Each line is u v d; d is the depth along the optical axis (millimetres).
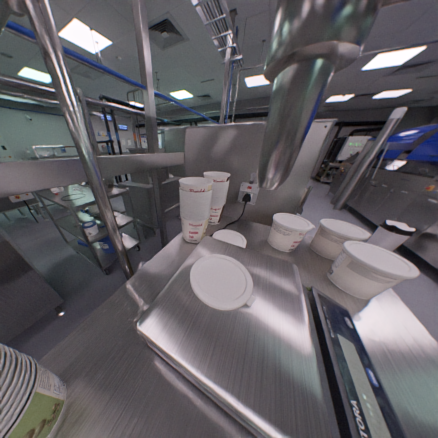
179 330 199
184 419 187
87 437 172
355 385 181
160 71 2909
